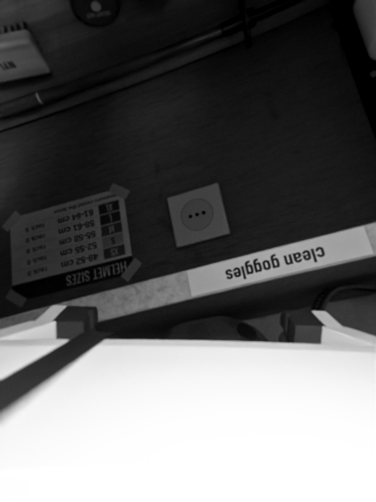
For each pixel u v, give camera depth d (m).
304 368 0.070
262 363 0.072
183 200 0.568
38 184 0.657
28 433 0.052
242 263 0.235
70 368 0.068
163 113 0.625
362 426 0.056
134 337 0.399
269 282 0.236
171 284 0.245
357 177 0.516
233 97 0.597
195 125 0.603
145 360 0.071
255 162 0.561
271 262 0.231
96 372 0.067
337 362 0.073
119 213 0.601
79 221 0.617
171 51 0.542
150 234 0.578
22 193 0.661
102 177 0.626
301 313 0.127
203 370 0.068
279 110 0.571
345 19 0.524
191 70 0.630
